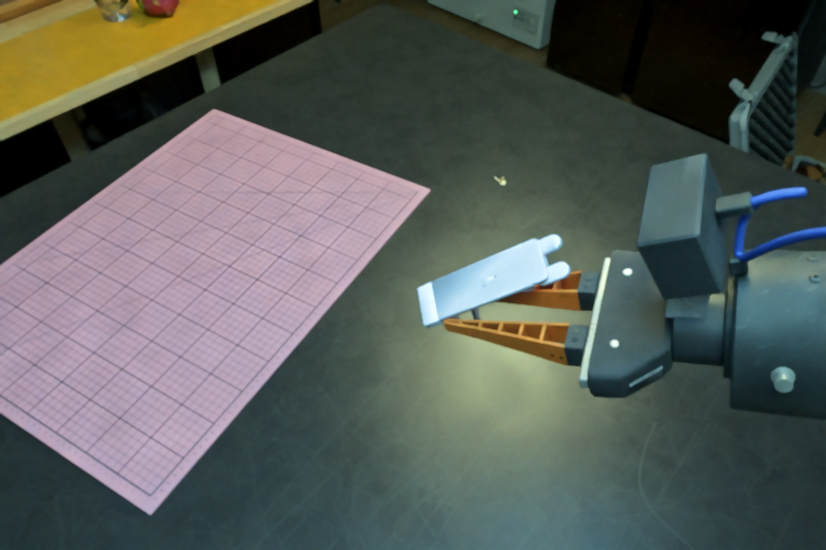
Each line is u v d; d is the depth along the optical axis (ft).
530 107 3.906
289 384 2.626
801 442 2.435
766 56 7.057
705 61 7.557
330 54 4.337
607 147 3.639
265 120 3.843
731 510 2.267
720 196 1.231
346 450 2.431
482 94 4.003
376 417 2.523
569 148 3.636
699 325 1.314
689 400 2.559
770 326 1.186
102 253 3.114
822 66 8.787
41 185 3.467
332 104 3.947
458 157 3.592
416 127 3.782
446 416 2.523
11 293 2.951
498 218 3.263
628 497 2.301
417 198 3.356
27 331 2.806
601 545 2.192
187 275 3.014
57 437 2.469
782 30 6.805
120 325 2.823
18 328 2.818
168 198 3.374
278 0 4.411
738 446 2.427
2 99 3.643
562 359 1.447
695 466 2.376
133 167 3.561
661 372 1.357
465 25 10.271
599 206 3.315
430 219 3.263
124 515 2.276
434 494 2.315
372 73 4.175
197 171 3.519
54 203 3.370
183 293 2.942
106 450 2.431
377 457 2.412
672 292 1.185
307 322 2.824
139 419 2.517
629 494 2.308
